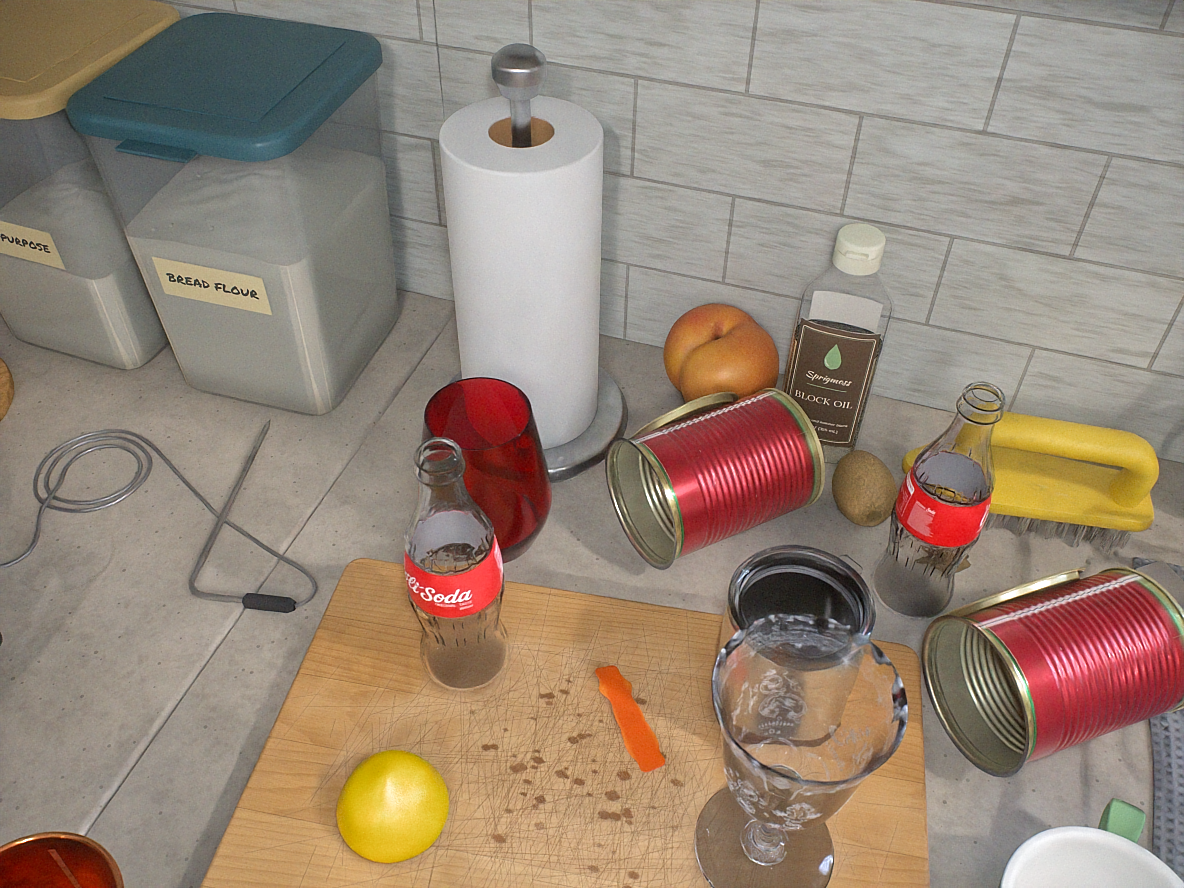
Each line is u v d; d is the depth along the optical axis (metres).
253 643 0.643
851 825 0.540
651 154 0.736
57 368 0.829
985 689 0.616
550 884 0.517
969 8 0.603
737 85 0.681
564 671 0.605
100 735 0.597
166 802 0.569
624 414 0.781
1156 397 0.732
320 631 0.624
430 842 0.523
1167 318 0.690
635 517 0.710
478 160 0.602
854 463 0.697
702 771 0.561
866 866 0.524
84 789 0.573
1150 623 0.558
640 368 0.835
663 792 0.552
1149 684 0.553
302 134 0.634
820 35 0.641
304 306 0.712
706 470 0.642
